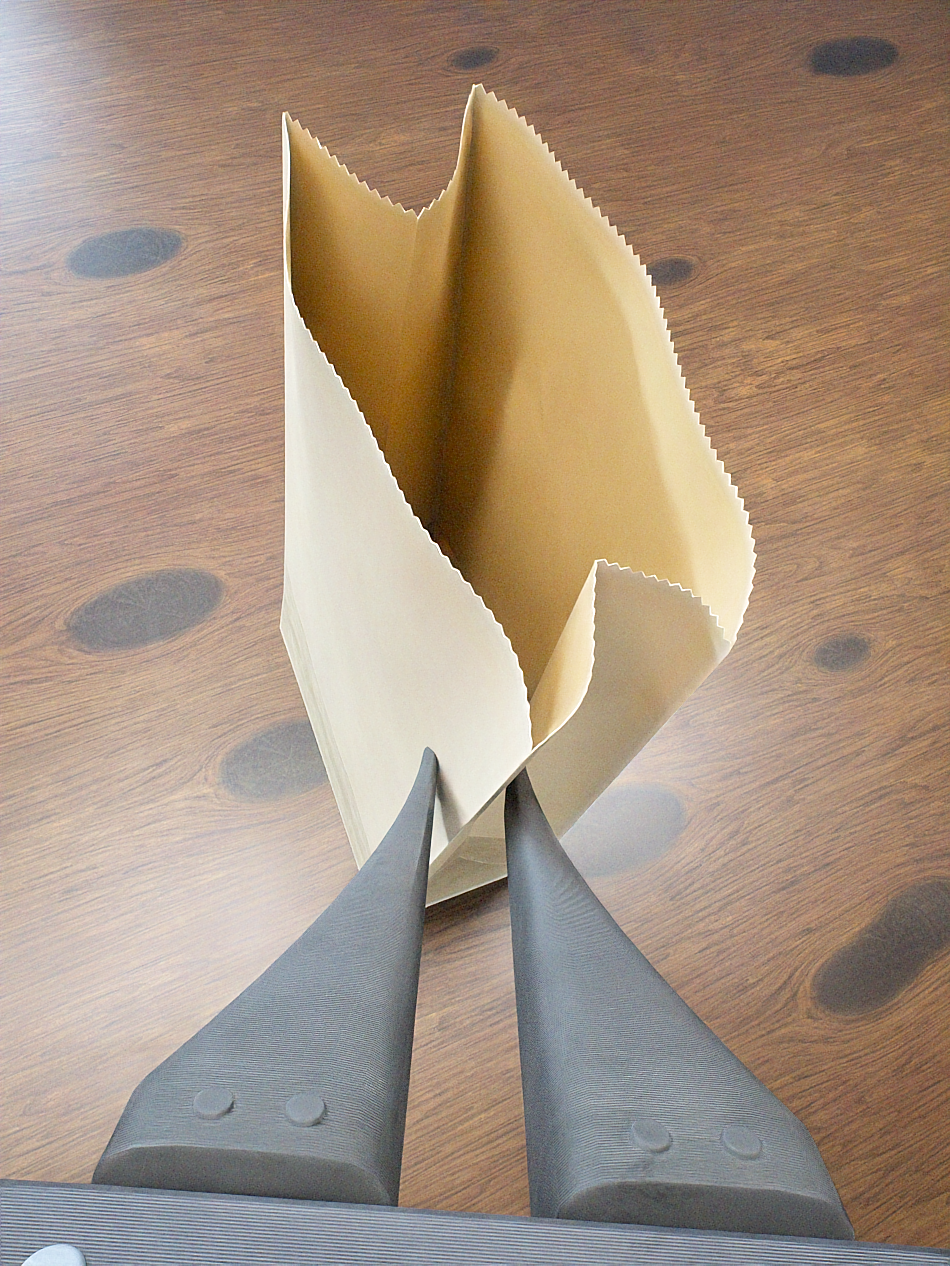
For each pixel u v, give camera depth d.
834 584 0.519
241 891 0.421
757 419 0.556
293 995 0.126
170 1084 0.109
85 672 0.451
